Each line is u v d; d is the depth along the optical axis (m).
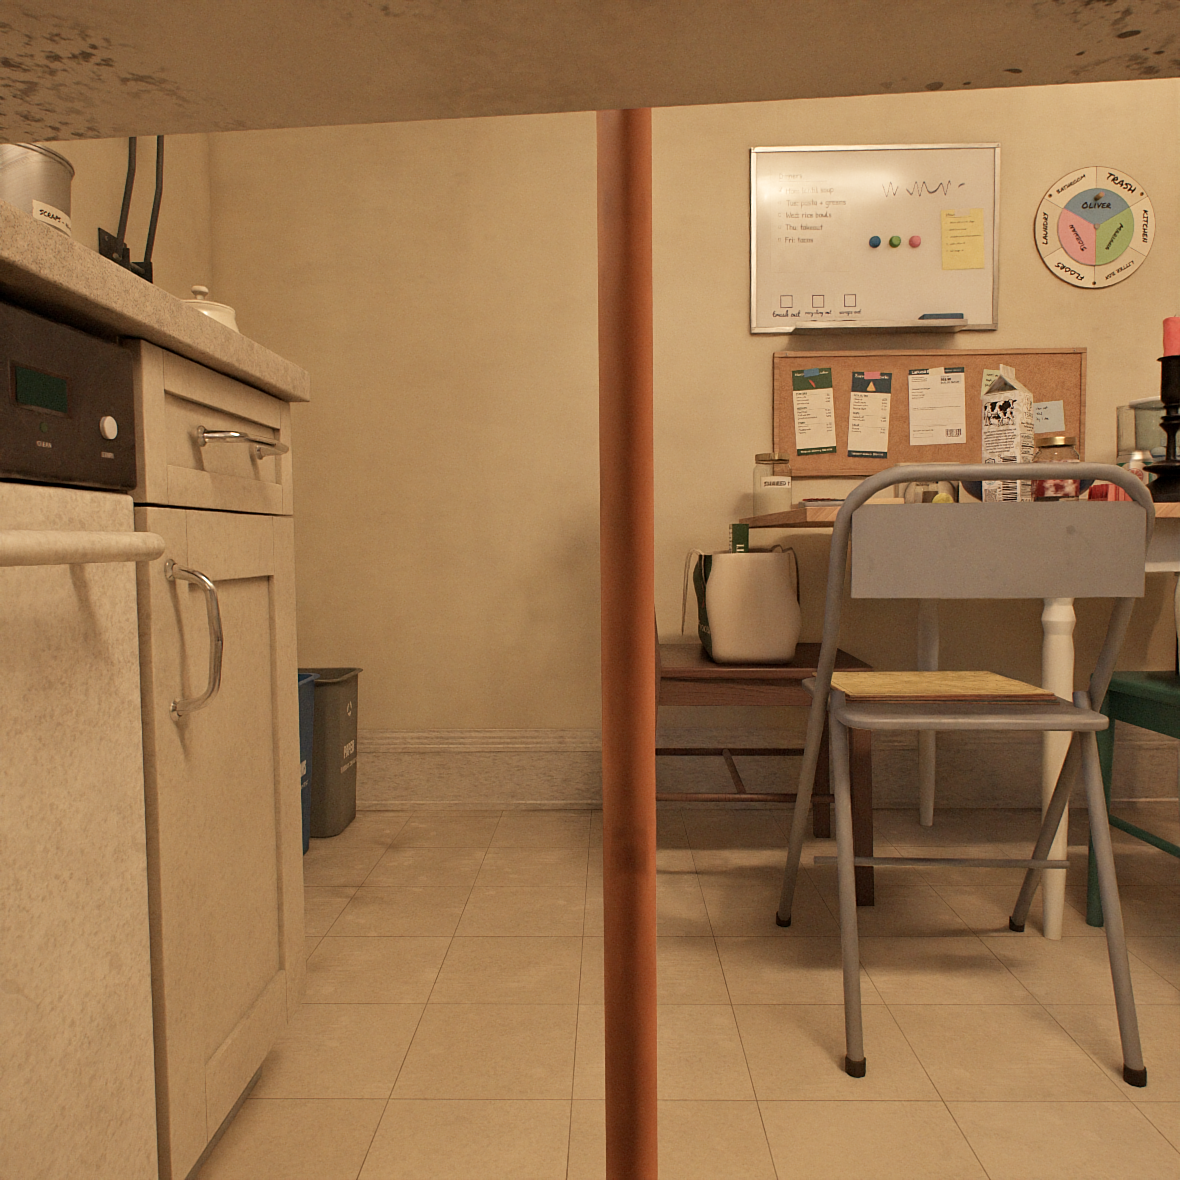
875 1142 1.026
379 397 2.292
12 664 0.602
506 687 2.326
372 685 2.333
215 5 0.065
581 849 2.015
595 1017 1.302
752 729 2.314
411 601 2.319
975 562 1.114
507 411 2.288
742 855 1.966
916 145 2.217
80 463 0.675
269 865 1.058
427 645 2.325
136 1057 0.754
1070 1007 1.317
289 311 2.285
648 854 0.113
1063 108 2.219
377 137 2.257
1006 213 2.235
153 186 1.989
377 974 1.439
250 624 1.009
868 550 1.137
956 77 0.076
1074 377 2.242
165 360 0.804
